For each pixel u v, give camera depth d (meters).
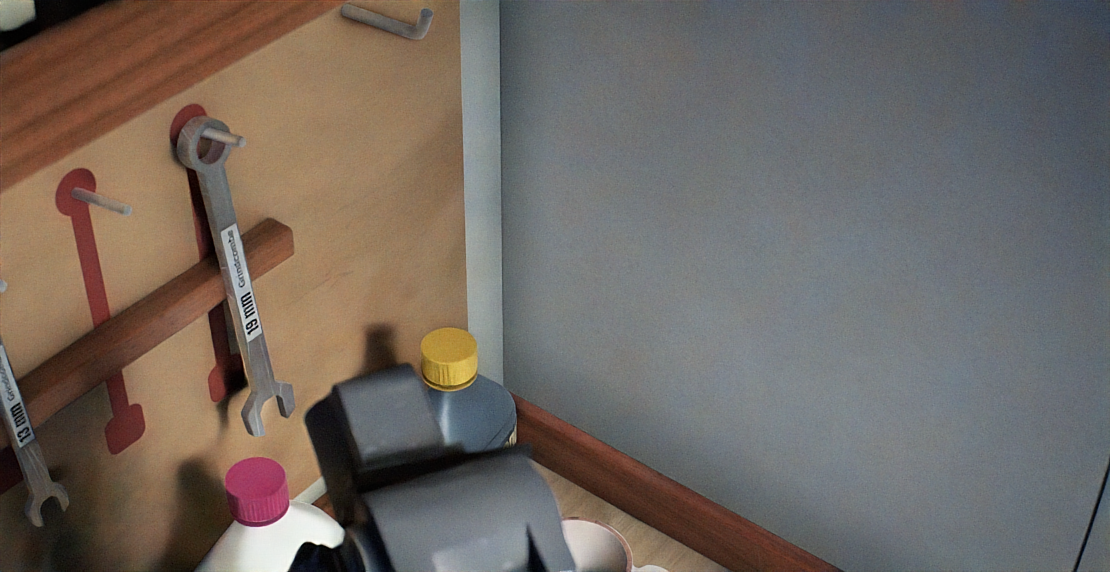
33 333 0.927
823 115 1.060
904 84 1.006
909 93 1.007
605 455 1.301
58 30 0.638
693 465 1.324
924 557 1.203
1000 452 1.104
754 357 1.215
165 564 1.116
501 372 1.423
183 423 1.072
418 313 1.251
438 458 0.666
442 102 1.166
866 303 1.117
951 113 0.994
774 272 1.159
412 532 0.601
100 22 0.649
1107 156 0.936
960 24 0.958
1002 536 1.141
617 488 1.307
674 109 1.143
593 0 1.140
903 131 1.025
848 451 1.200
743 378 1.235
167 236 0.989
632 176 1.203
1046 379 1.047
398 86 1.117
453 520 0.606
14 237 0.886
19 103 0.630
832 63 1.034
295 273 1.107
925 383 1.118
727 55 1.087
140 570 1.096
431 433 0.685
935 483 1.159
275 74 1.010
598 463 1.307
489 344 1.387
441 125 1.177
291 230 1.050
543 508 0.615
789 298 1.162
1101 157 0.939
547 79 1.210
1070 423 1.052
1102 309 0.992
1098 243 0.970
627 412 1.345
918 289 1.081
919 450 1.153
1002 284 1.033
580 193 1.249
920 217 1.050
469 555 0.602
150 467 1.062
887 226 1.072
